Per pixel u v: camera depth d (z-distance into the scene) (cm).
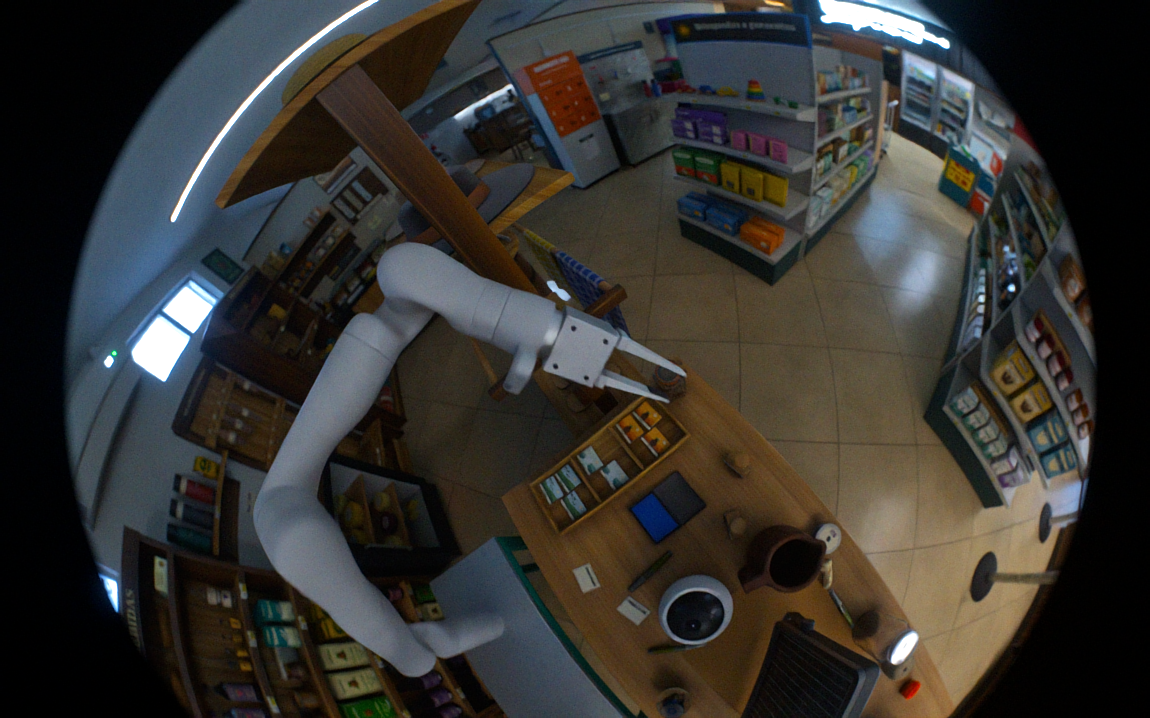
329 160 41.0
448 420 221.1
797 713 15.4
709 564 51.3
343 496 134.0
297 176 29.2
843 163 115.6
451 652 40.2
